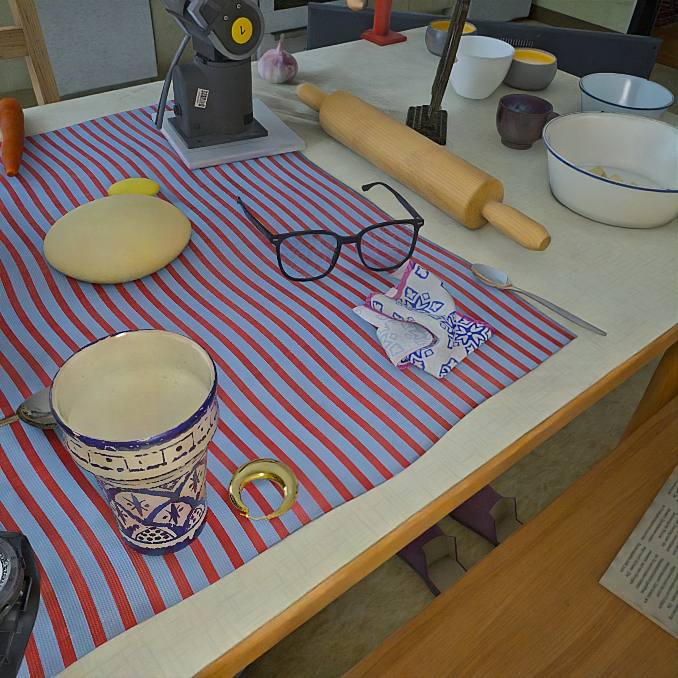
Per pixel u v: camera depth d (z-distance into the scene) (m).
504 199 0.729
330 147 0.800
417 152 0.691
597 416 1.535
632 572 0.753
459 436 0.467
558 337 0.553
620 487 0.851
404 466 0.442
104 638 0.346
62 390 0.324
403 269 0.570
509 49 0.931
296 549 0.393
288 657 1.084
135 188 0.659
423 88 0.964
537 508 1.333
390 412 0.478
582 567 0.762
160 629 0.353
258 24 0.704
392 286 0.594
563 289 0.608
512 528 1.275
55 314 0.538
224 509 0.409
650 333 0.567
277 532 0.399
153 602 0.362
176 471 0.323
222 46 0.693
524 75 0.958
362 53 1.063
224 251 0.620
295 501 0.413
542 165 0.798
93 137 0.779
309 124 0.846
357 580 0.404
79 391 0.342
